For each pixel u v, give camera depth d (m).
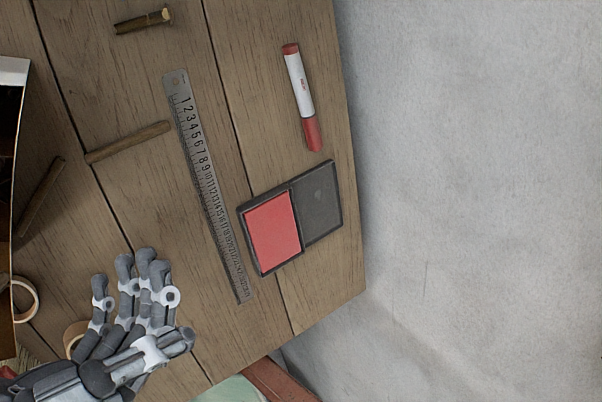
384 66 0.517
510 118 0.389
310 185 0.540
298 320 0.651
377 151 0.621
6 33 0.271
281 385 0.743
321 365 1.493
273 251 0.537
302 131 0.501
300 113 0.479
